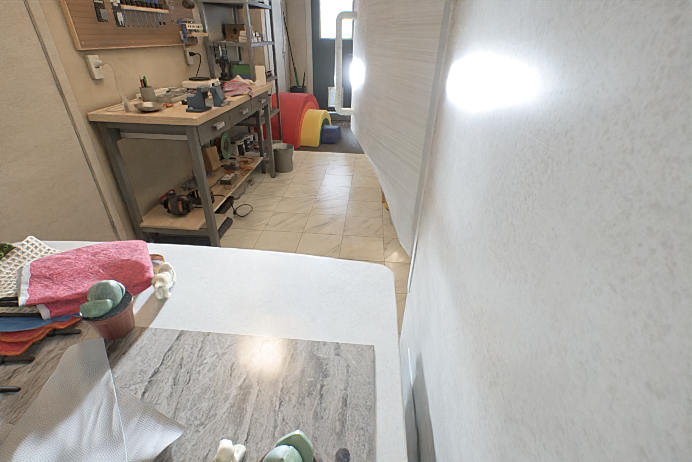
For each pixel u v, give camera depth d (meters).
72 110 1.682
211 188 2.654
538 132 0.166
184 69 2.674
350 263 0.557
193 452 0.300
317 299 0.480
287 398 0.347
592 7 0.130
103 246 0.506
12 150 1.423
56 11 1.579
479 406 0.222
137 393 0.348
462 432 0.253
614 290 0.110
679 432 0.085
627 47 0.111
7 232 1.423
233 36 3.305
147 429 0.315
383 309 0.466
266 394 0.350
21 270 0.438
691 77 0.088
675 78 0.092
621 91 0.112
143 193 2.272
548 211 0.152
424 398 0.398
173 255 0.566
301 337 0.420
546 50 0.163
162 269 0.483
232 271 0.532
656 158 0.097
